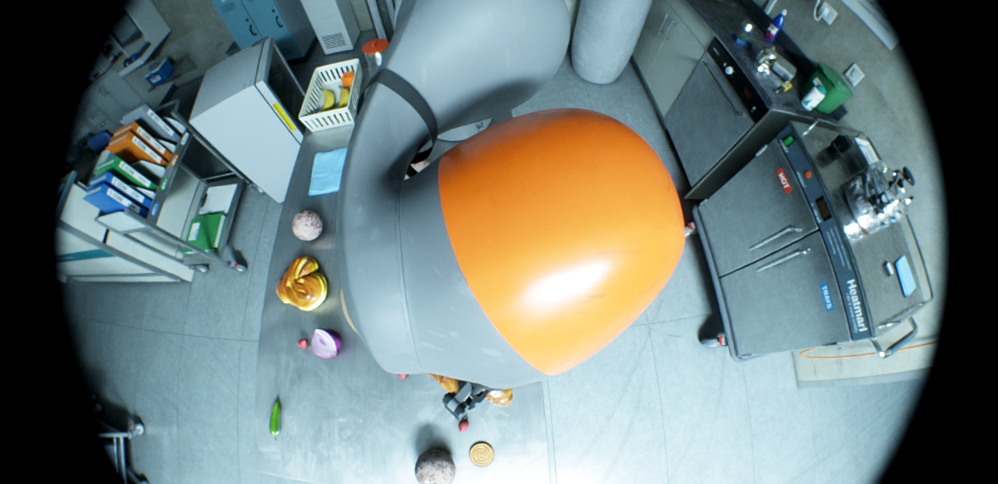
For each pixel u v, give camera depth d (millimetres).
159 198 976
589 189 95
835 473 1070
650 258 97
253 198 1788
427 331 109
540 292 96
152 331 1378
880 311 571
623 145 103
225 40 2181
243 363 1372
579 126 110
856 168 795
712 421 1308
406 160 170
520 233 96
